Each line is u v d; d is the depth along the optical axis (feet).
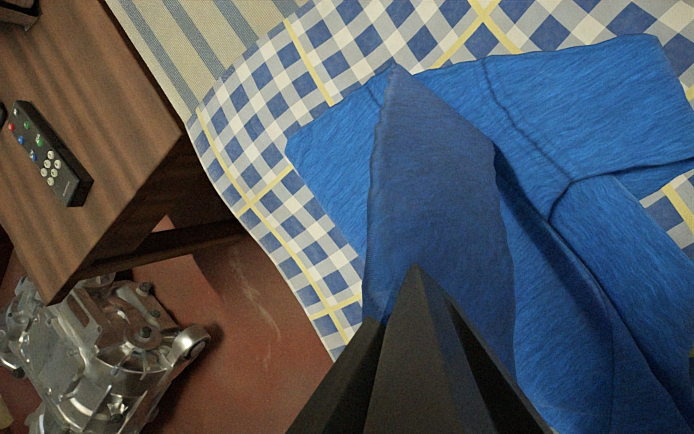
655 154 0.589
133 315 3.448
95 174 1.749
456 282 0.253
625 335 0.581
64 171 1.730
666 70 0.584
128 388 3.029
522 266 0.680
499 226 0.382
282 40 0.898
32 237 2.030
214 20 0.978
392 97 0.502
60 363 3.053
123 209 1.702
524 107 0.669
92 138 1.731
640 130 0.597
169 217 3.567
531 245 0.656
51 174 1.761
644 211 0.613
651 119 0.589
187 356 3.195
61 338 3.039
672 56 0.606
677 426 0.580
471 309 0.254
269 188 0.958
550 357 0.691
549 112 0.654
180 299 3.623
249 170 0.978
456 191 0.363
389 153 0.341
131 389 3.043
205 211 3.367
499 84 0.693
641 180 0.633
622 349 0.572
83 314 3.143
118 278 3.987
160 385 3.168
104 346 3.024
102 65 1.650
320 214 0.904
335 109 0.852
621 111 0.610
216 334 3.473
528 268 0.675
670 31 0.604
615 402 0.569
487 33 0.714
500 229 0.378
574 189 0.647
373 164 0.310
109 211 1.735
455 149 0.484
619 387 0.567
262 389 3.312
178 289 3.620
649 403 0.575
